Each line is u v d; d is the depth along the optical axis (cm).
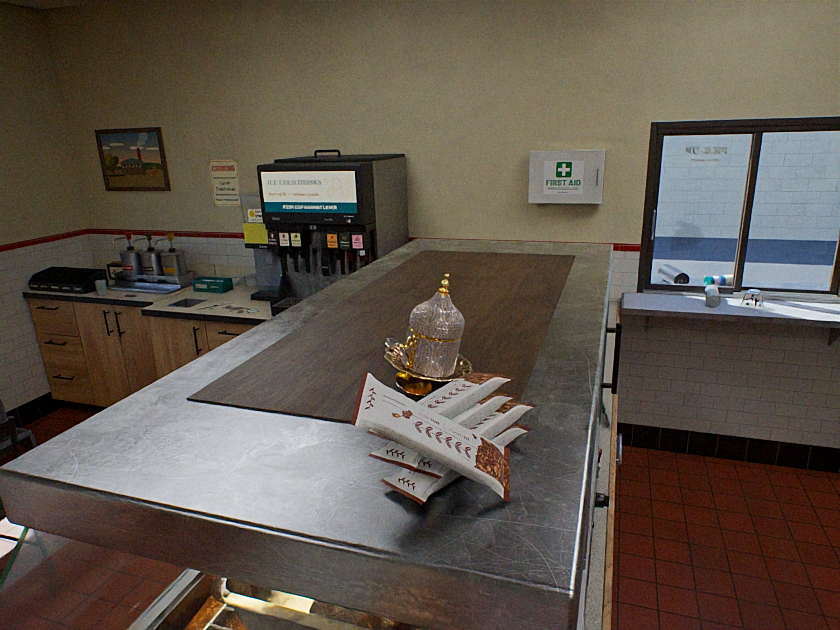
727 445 329.3
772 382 312.1
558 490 47.3
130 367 379.7
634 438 345.7
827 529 272.2
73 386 403.0
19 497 52.7
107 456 54.6
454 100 321.3
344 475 50.3
